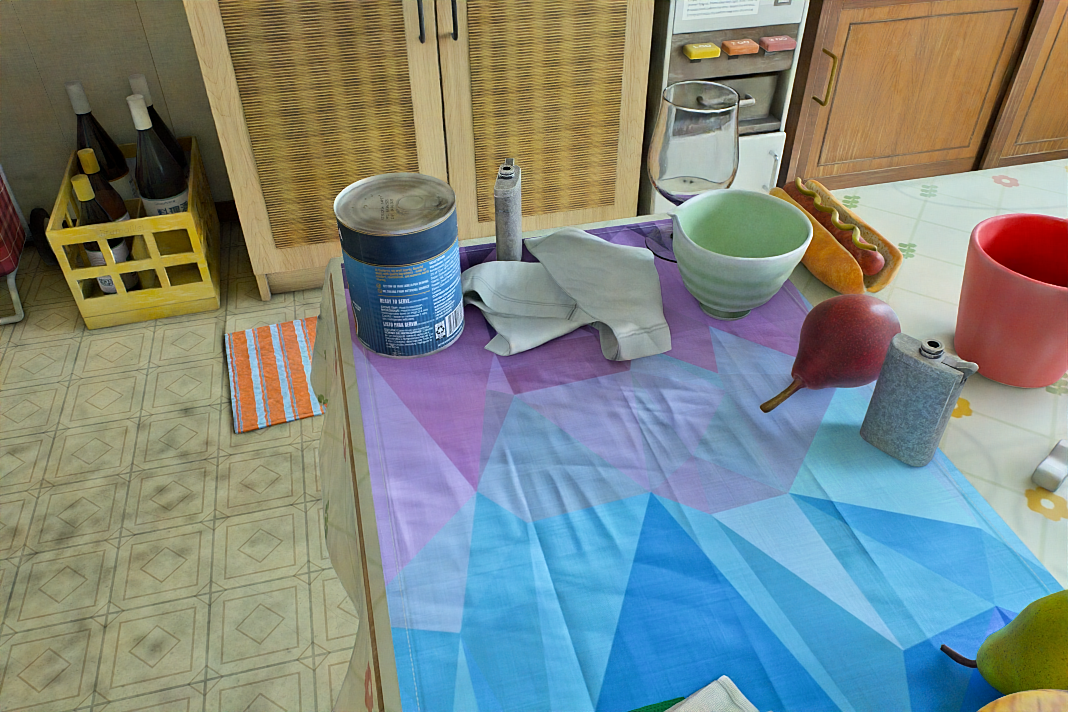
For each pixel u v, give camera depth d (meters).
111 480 1.477
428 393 0.603
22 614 1.264
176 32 1.879
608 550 0.493
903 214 0.806
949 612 0.460
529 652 0.442
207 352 1.760
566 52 1.696
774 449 0.558
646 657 0.439
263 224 1.766
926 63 1.970
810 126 1.994
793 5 1.750
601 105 1.789
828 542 0.497
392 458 0.553
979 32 1.953
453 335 0.645
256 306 1.890
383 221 0.579
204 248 1.820
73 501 1.439
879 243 0.680
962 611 0.460
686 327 0.664
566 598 0.468
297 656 1.208
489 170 1.817
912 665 0.435
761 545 0.496
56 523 1.402
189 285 1.823
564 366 0.627
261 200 1.731
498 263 0.705
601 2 1.651
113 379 1.692
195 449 1.536
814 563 0.486
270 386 1.667
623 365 0.627
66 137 1.959
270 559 1.342
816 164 2.071
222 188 2.131
